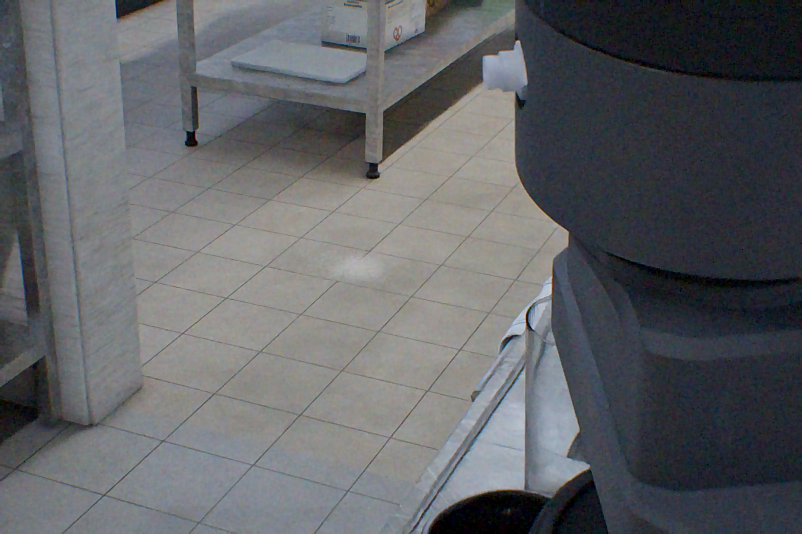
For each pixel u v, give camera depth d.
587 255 0.269
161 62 4.862
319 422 2.582
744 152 0.219
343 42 4.234
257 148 4.027
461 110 4.416
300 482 2.392
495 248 3.374
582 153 0.237
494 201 3.671
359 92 3.781
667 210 0.231
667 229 0.233
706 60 0.211
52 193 2.340
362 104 3.722
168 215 3.526
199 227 3.456
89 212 2.390
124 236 2.516
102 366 2.532
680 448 0.260
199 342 2.874
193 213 3.543
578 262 0.313
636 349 0.256
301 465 2.442
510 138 4.165
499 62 0.251
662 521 0.263
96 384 2.524
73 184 2.328
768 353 0.247
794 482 0.268
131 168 3.845
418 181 3.800
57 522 2.265
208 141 4.076
